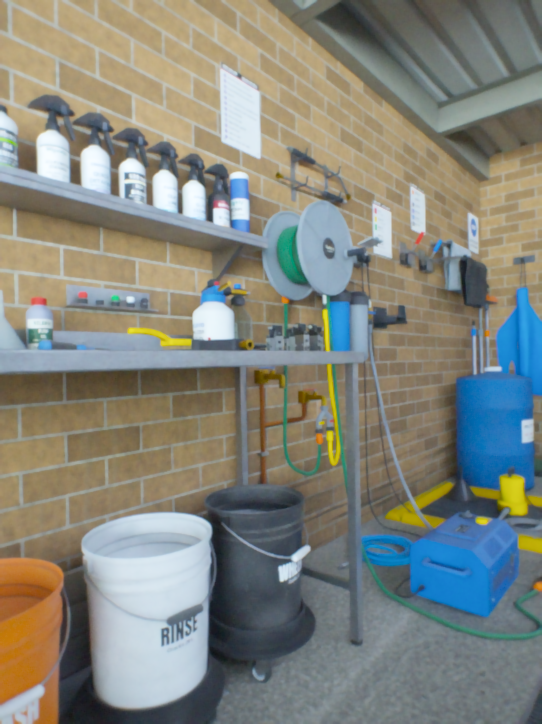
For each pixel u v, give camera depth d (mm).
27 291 1232
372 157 2638
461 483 2908
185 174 1633
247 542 1281
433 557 1678
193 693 1053
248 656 1249
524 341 3739
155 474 1524
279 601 1306
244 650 1276
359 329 2268
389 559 2006
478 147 3797
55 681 876
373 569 1804
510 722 1130
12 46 1212
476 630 1487
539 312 3789
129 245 1463
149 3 1530
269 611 1295
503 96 2954
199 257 1676
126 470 1445
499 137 3680
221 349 1128
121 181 1349
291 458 2056
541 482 3273
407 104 2804
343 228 1927
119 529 1235
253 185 1894
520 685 1257
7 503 1189
